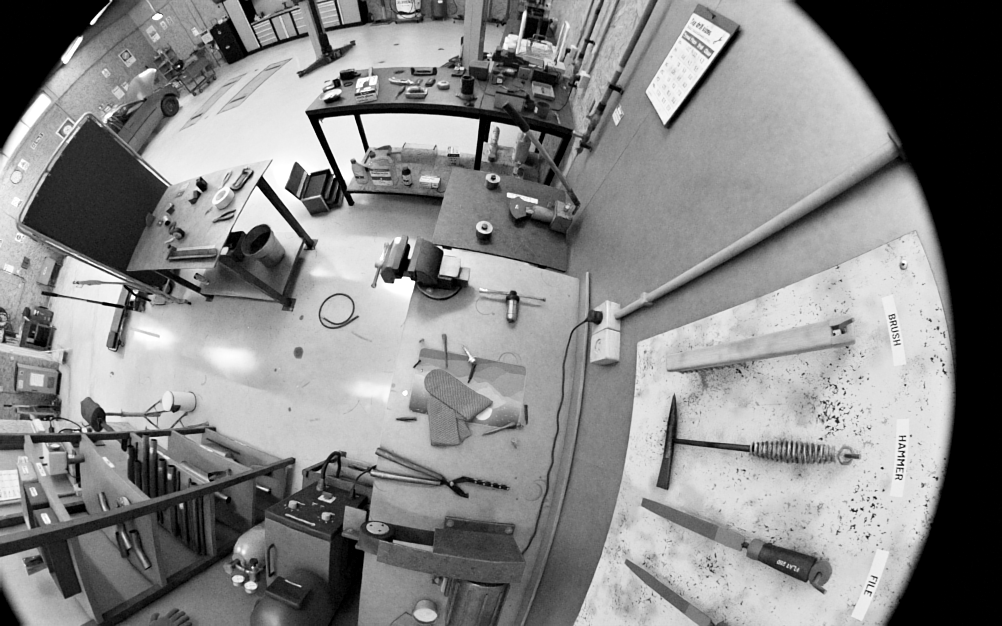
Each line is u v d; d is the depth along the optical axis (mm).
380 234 1870
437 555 513
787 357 162
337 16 2420
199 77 2838
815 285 117
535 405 827
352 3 2138
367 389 1713
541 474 797
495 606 500
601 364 675
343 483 1153
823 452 96
